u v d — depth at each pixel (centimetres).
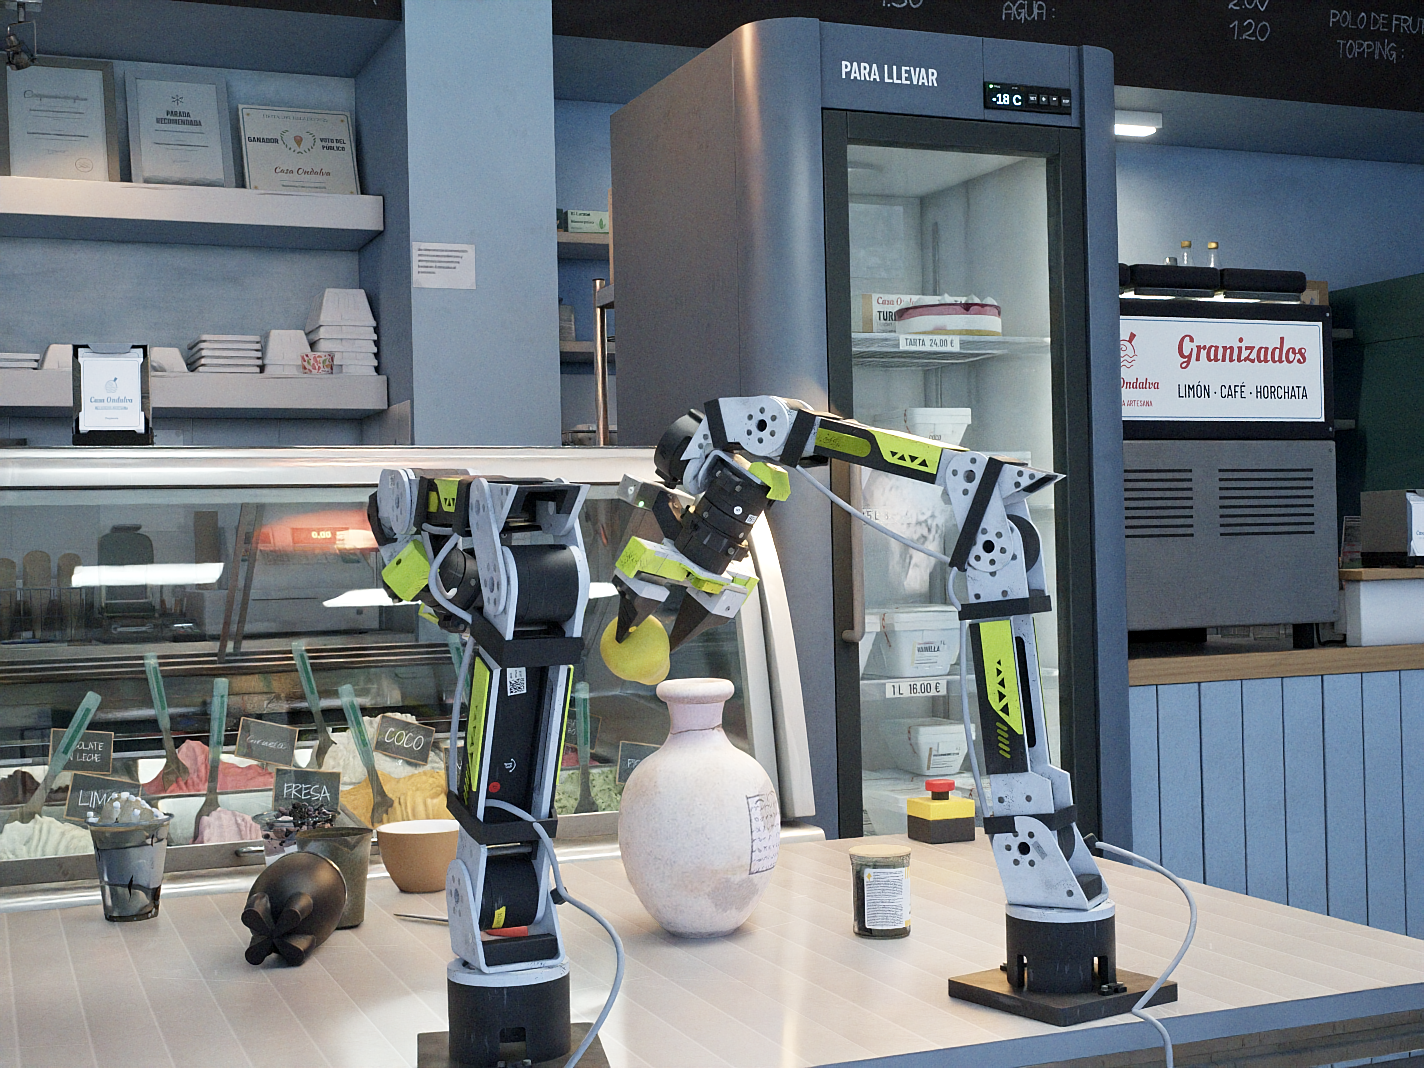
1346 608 359.5
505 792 144.1
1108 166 302.5
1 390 439.7
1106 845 163.1
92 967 183.1
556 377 465.7
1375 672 353.7
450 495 142.6
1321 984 164.3
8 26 428.2
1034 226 320.5
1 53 471.5
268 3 442.5
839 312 283.0
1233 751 340.6
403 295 459.0
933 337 301.3
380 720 305.8
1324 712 348.9
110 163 470.0
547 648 135.0
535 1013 139.1
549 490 136.2
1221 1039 157.4
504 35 461.8
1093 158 300.5
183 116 483.7
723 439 172.8
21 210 442.0
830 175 282.7
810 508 280.3
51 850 243.5
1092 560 300.5
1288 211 637.2
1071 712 298.7
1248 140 613.4
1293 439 352.9
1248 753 342.0
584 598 134.9
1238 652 349.0
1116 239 304.6
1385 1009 162.8
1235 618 346.2
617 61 496.5
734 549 174.1
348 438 505.2
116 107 483.5
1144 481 338.7
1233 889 340.1
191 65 490.6
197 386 457.1
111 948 191.9
